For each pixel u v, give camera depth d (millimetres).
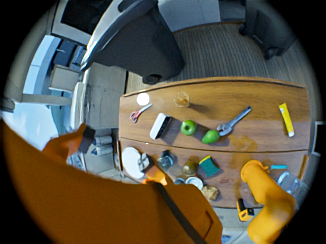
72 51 1853
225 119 357
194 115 432
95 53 462
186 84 450
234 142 332
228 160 342
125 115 689
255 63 633
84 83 964
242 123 314
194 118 432
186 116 452
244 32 545
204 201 73
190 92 441
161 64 894
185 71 1144
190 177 434
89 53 437
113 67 1385
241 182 293
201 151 411
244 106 308
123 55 636
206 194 353
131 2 202
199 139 418
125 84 1778
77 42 954
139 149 612
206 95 400
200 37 974
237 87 320
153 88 534
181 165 462
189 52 1091
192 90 435
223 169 351
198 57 1033
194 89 430
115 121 1553
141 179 616
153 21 368
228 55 817
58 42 1149
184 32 1094
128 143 670
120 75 1559
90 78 1045
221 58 874
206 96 400
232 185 316
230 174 330
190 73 1110
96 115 1216
